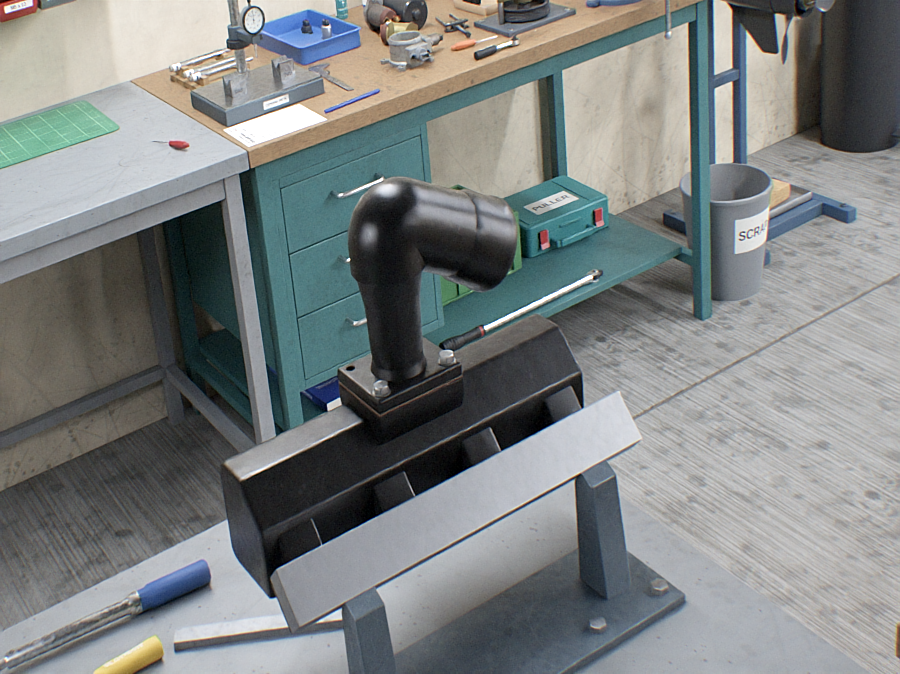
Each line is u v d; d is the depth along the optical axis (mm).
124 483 3670
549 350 1681
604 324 4042
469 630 1596
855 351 3710
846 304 3949
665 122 4713
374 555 1473
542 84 4381
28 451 3741
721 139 4881
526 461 1570
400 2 3612
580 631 1567
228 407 3942
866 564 2955
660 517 3203
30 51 3466
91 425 3824
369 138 3204
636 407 3627
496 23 3535
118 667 1615
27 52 3463
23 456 3737
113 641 1694
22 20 3435
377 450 1562
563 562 1679
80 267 3687
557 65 3451
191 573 1745
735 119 4535
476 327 3652
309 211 3166
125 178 2972
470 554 1740
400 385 1563
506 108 4327
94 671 1650
